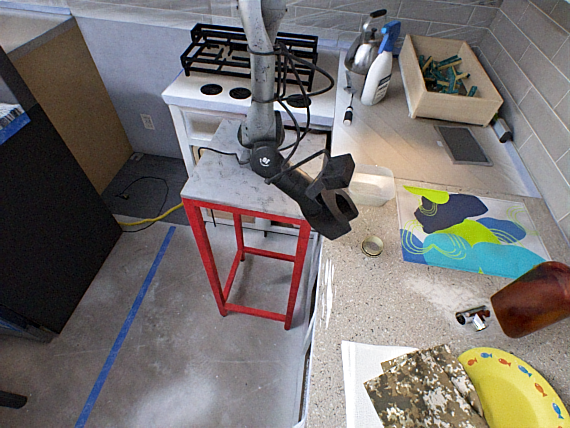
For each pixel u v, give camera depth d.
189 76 1.194
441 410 0.484
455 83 1.134
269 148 0.595
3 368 1.299
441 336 0.587
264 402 1.270
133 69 1.729
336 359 0.550
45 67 1.433
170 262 1.673
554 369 0.558
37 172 1.135
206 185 0.798
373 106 1.121
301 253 0.886
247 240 1.795
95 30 1.588
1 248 1.041
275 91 1.155
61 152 1.230
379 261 0.690
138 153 2.243
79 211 1.381
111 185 2.023
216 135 0.939
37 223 1.169
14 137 1.026
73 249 1.381
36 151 1.117
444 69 1.336
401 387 0.503
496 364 0.546
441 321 0.606
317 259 1.221
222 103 1.085
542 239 0.757
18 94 1.016
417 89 1.062
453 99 1.004
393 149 0.960
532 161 0.916
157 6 1.442
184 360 1.358
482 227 0.770
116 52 1.665
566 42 0.856
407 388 0.499
